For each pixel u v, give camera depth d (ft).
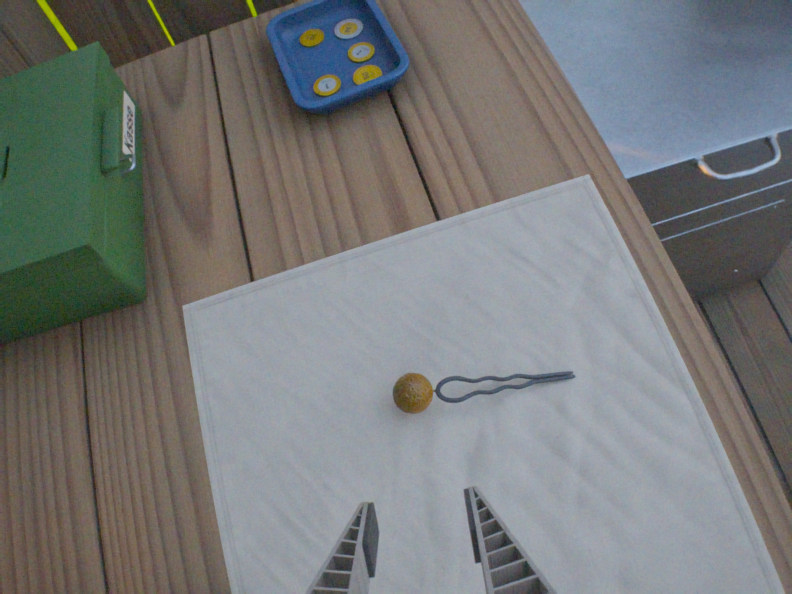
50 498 1.374
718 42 2.942
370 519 0.744
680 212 3.151
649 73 2.912
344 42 1.810
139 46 3.593
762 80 2.811
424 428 1.322
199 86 1.844
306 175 1.640
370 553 0.692
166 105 1.833
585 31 3.078
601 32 3.062
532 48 1.716
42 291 1.408
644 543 1.163
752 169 2.635
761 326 4.208
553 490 1.232
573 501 1.217
